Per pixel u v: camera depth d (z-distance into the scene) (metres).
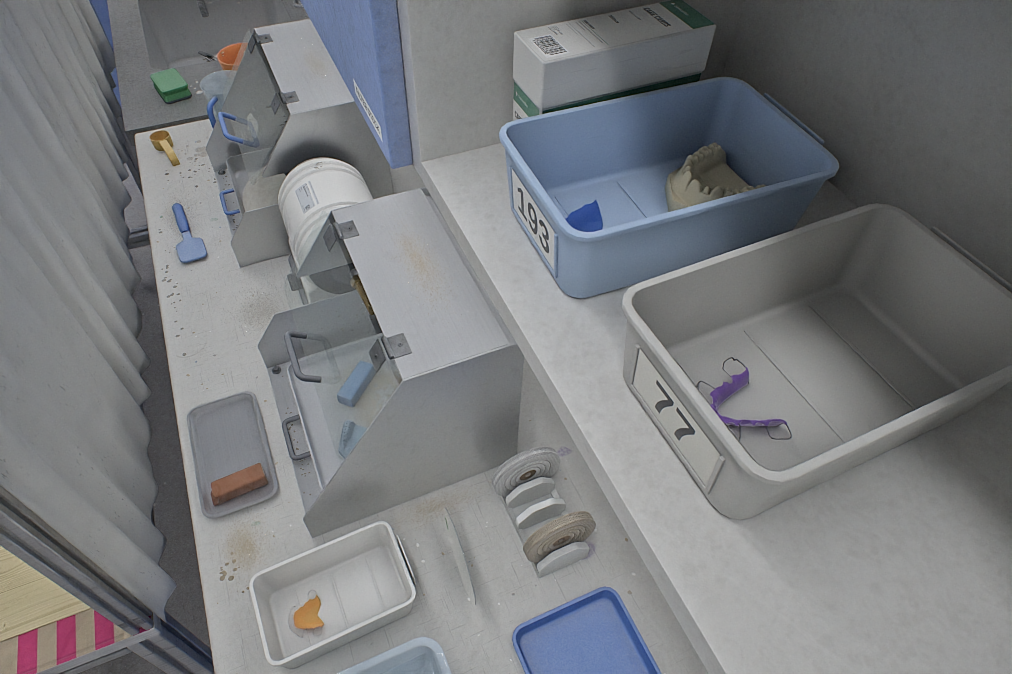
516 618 0.843
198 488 0.936
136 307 1.280
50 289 0.880
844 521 0.311
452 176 0.475
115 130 1.633
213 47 2.140
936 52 0.379
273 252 1.243
